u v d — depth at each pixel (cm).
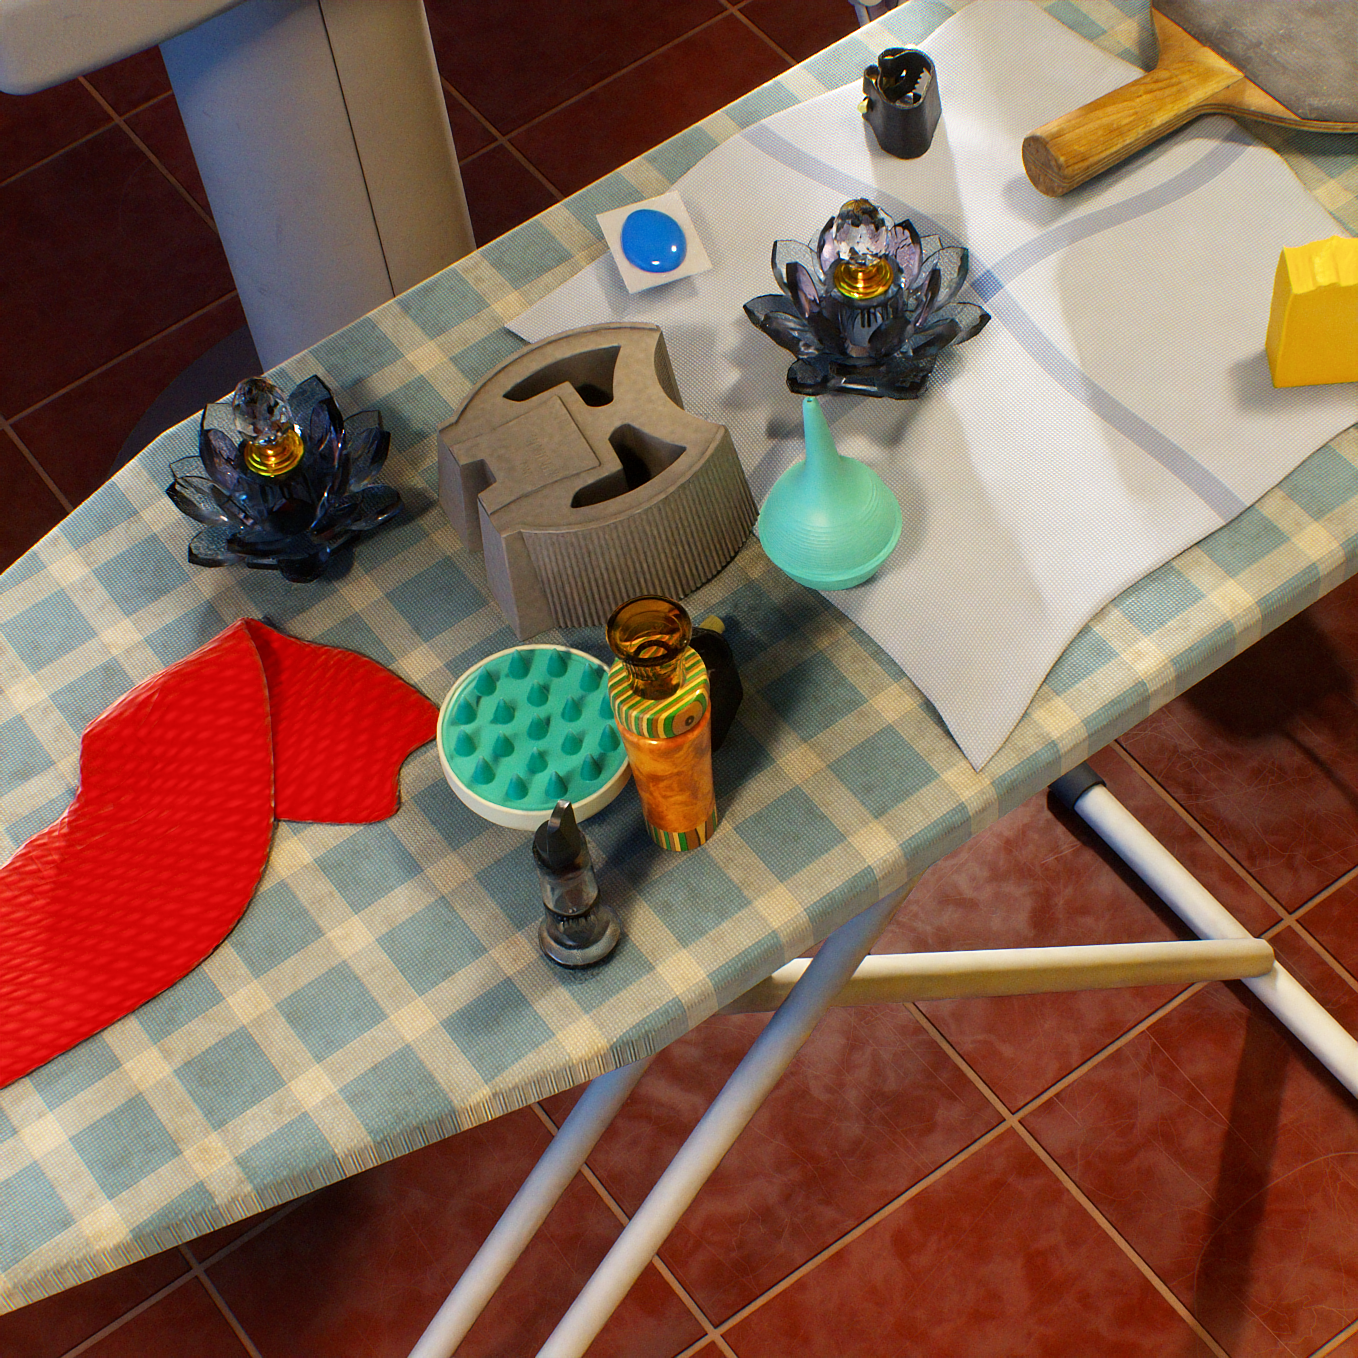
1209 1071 198.1
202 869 110.5
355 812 111.6
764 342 123.3
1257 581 114.1
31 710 116.1
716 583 116.5
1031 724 111.3
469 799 106.8
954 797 109.8
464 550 118.6
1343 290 114.1
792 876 108.5
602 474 112.6
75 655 117.4
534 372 116.0
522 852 110.2
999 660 113.0
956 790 109.9
